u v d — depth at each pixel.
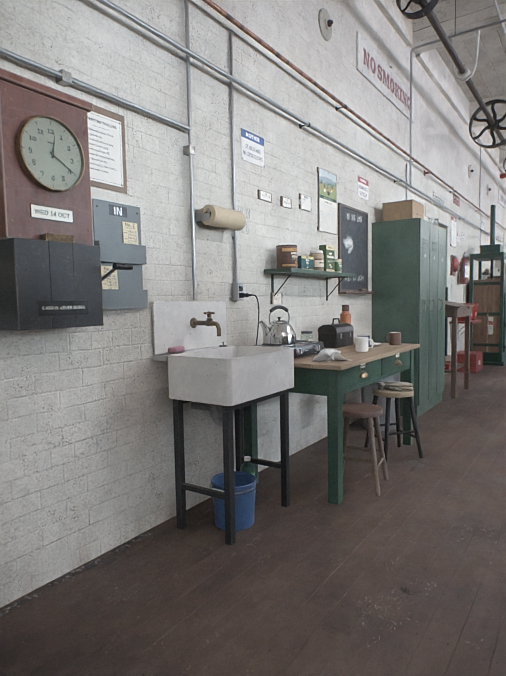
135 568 2.028
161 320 2.377
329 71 3.813
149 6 2.280
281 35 3.227
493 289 7.907
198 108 2.579
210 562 2.064
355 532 2.307
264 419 3.193
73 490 2.018
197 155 2.584
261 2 3.027
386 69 4.774
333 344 3.455
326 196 3.798
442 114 6.600
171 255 2.446
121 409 2.213
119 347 2.193
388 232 4.533
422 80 5.813
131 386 2.257
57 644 1.581
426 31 5.198
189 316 2.542
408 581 1.897
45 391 1.901
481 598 1.782
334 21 3.859
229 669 1.459
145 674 1.445
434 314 4.844
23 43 1.788
